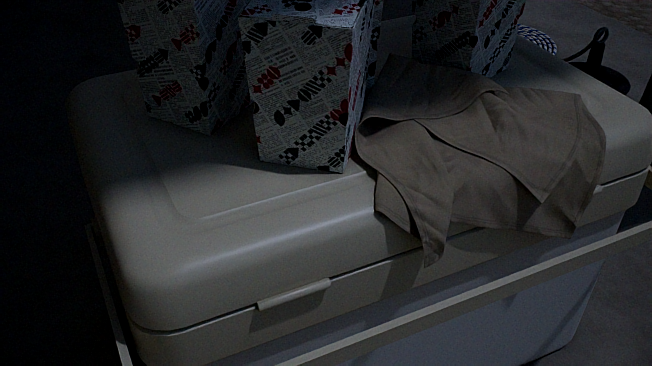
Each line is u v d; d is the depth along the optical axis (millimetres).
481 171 628
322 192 605
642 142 700
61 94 1529
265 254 547
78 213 1173
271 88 582
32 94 1529
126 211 577
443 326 739
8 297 1007
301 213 575
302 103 584
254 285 554
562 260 654
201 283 527
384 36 881
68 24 1862
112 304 599
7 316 976
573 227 700
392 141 653
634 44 1760
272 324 591
